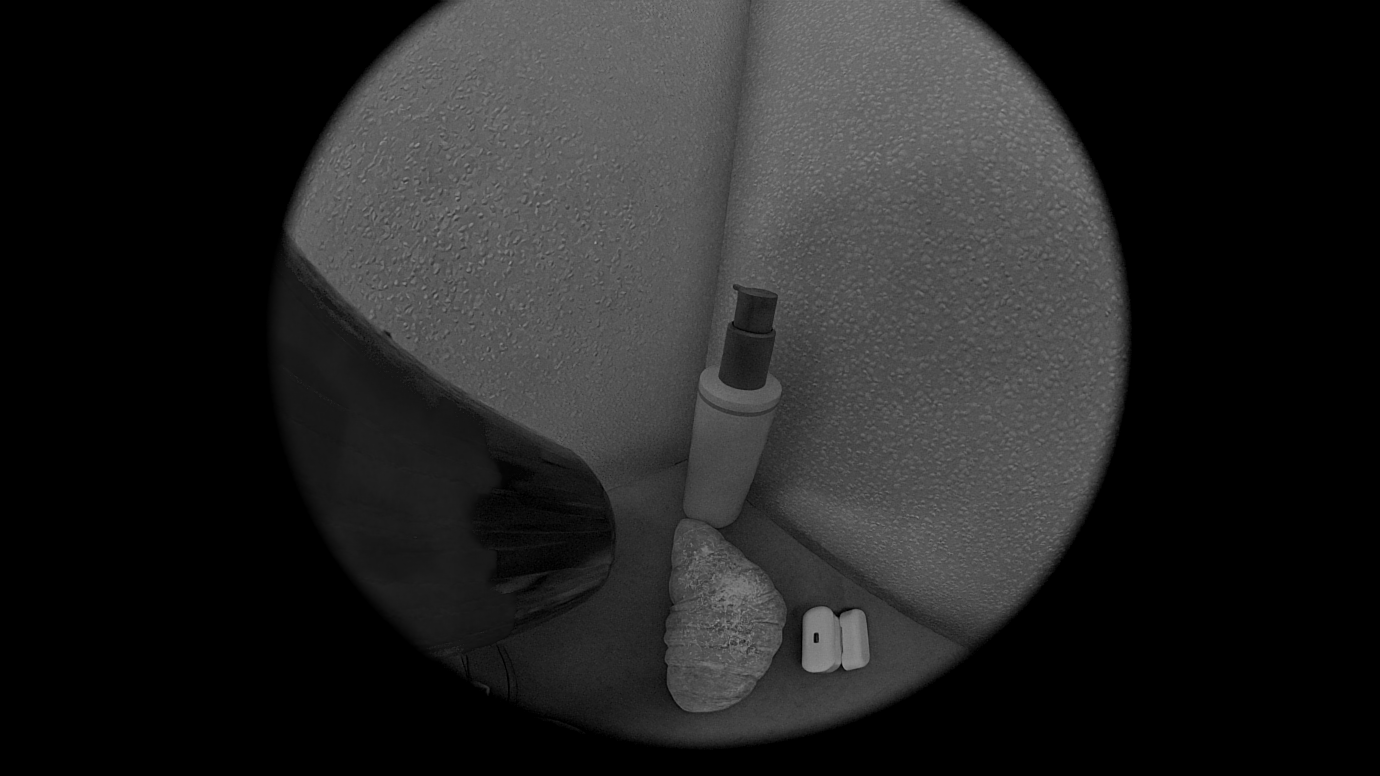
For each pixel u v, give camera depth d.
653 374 0.288
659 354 0.284
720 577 0.154
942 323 0.142
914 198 0.141
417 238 0.127
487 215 0.153
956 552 0.123
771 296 0.175
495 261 0.168
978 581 0.100
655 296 0.258
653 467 0.340
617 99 0.168
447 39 0.072
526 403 0.216
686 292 0.276
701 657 0.097
